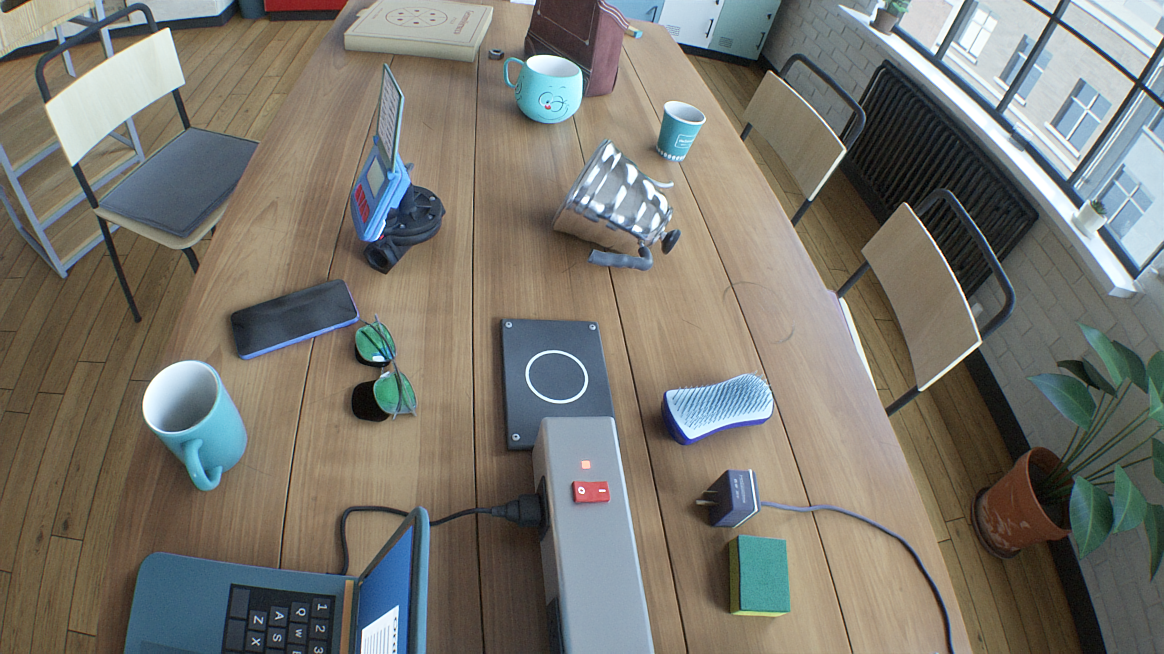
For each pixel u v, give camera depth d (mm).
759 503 513
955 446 1675
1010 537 1335
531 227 780
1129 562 1122
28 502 946
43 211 1211
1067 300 1476
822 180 1247
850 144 1185
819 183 1255
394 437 541
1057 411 1509
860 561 546
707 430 589
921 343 991
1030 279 1642
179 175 1110
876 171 2330
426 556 262
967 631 1235
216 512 448
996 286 1808
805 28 2981
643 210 700
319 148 814
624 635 391
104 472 1067
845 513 580
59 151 1388
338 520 475
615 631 392
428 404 573
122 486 1062
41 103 1215
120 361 1260
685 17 3103
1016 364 1709
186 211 1041
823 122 1258
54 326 1261
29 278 1333
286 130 833
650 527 534
